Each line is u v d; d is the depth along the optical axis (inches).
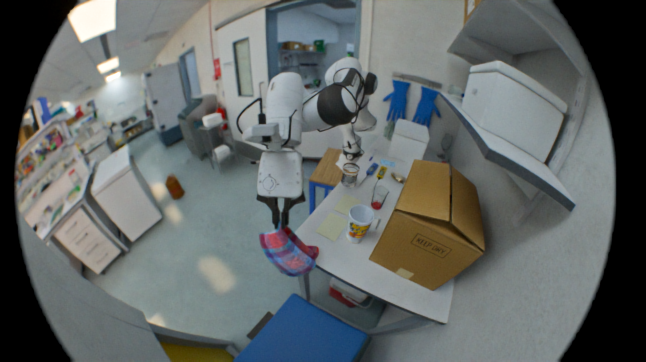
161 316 32.20
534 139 5.81
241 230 64.29
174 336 14.50
